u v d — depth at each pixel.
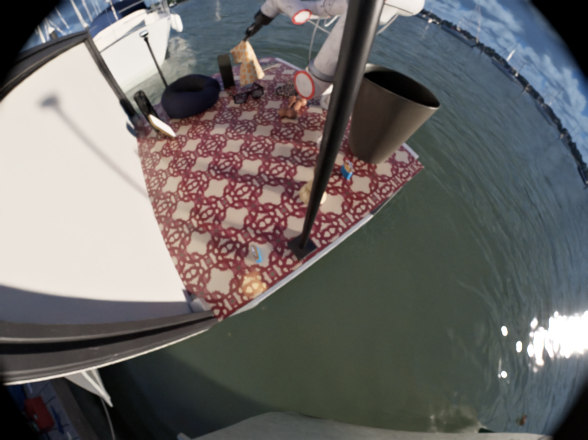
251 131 0.657
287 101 0.729
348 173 0.569
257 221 0.540
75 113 0.199
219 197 0.561
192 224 0.530
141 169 0.591
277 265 0.503
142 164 0.604
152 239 0.438
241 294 0.474
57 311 0.084
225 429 0.378
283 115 0.667
